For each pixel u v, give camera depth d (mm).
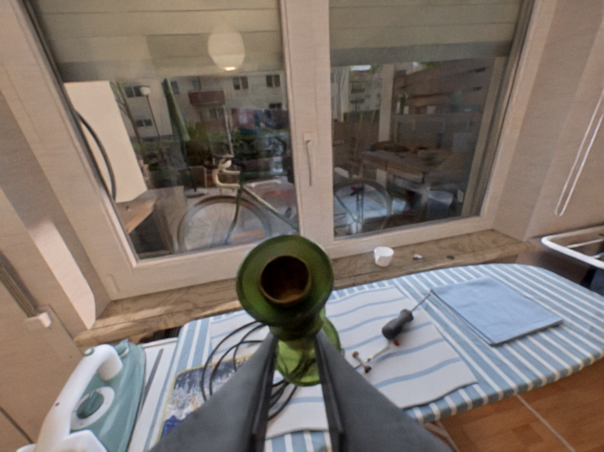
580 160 840
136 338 911
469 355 510
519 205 937
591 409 1105
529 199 899
